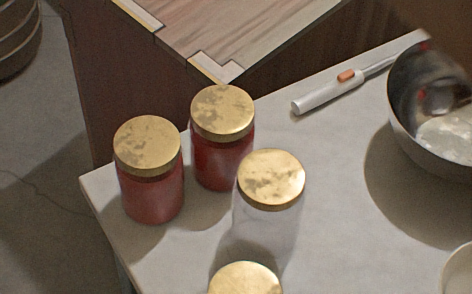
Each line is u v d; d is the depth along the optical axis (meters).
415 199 0.960
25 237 1.807
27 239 1.804
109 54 1.398
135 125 0.858
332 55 1.398
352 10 1.343
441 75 1.029
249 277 0.748
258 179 0.820
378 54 1.114
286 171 0.828
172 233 0.914
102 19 1.332
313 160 0.991
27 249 1.788
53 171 1.926
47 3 2.300
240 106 0.882
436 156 0.875
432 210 0.951
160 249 0.900
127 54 1.339
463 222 0.942
